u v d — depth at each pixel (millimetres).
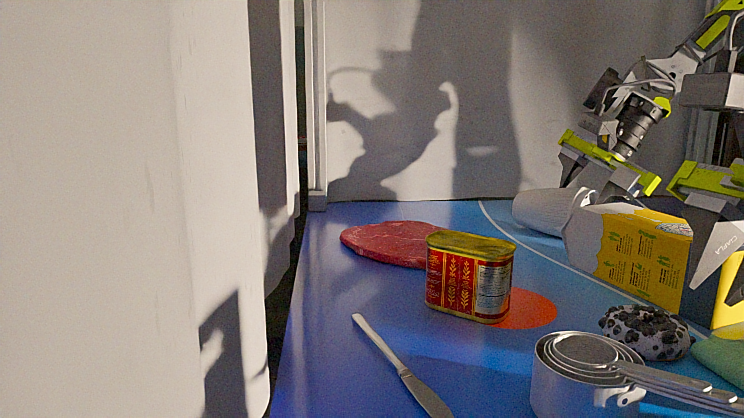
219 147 311
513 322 555
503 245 560
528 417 395
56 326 138
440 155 1118
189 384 191
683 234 582
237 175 335
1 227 120
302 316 567
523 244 827
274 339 2250
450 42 1062
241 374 356
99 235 148
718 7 745
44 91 129
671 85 770
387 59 1063
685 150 1171
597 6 1090
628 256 633
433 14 1042
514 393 426
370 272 701
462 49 1072
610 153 815
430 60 1064
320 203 1026
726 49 340
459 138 1119
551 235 877
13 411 123
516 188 1167
